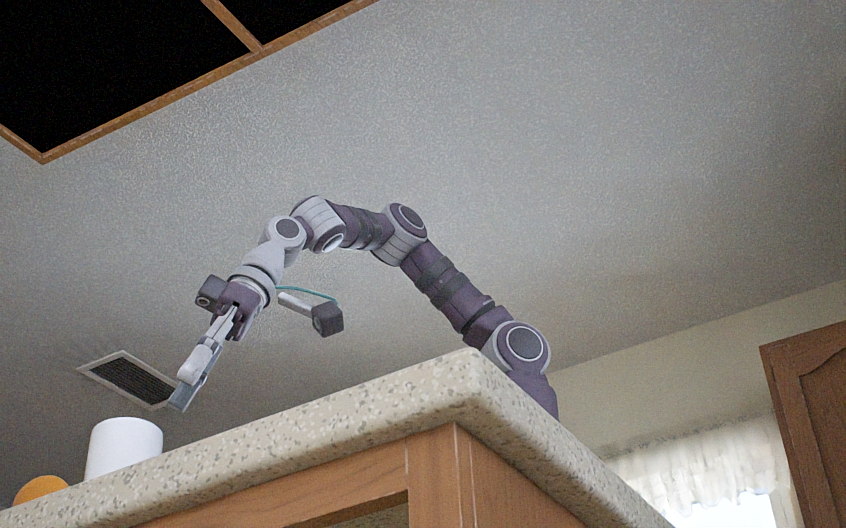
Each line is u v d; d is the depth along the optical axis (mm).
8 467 4205
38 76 2523
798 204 3175
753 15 2610
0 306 3390
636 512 930
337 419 784
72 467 4235
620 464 3559
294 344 3636
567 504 879
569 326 3626
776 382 3074
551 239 3250
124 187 2984
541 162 2978
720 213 3190
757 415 3350
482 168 2986
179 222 3110
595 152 2957
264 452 805
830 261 3402
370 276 3355
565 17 2583
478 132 2874
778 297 3544
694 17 2604
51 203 3024
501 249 3277
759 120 2892
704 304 3558
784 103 2847
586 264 3357
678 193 3110
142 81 2545
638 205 3144
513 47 2648
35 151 2704
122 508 853
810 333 3114
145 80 2543
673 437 3444
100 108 2608
